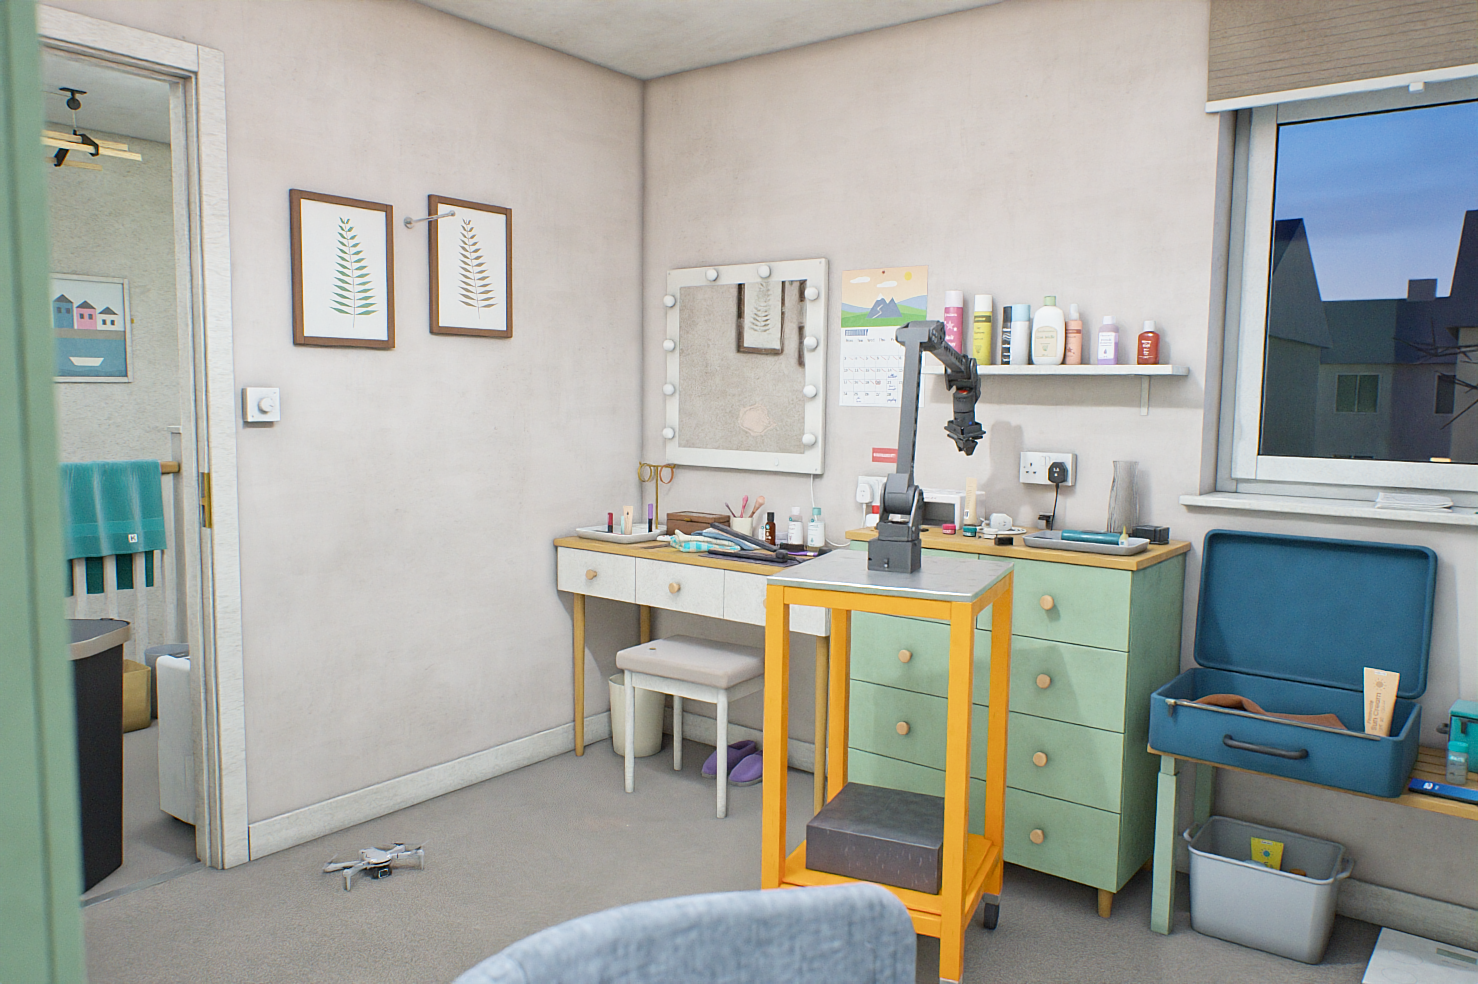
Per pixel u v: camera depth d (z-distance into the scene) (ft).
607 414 12.497
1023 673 8.684
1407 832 8.381
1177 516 9.269
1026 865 8.780
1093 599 8.295
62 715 2.117
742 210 11.855
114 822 9.068
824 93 11.121
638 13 10.334
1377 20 8.084
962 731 6.892
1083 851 8.479
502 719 11.560
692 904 4.062
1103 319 9.334
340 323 9.687
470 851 9.625
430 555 10.683
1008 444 10.159
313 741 9.811
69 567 13.000
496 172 11.001
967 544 8.886
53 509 2.080
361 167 9.798
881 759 9.552
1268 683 8.584
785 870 7.690
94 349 15.633
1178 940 8.225
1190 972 7.770
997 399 10.195
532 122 11.327
